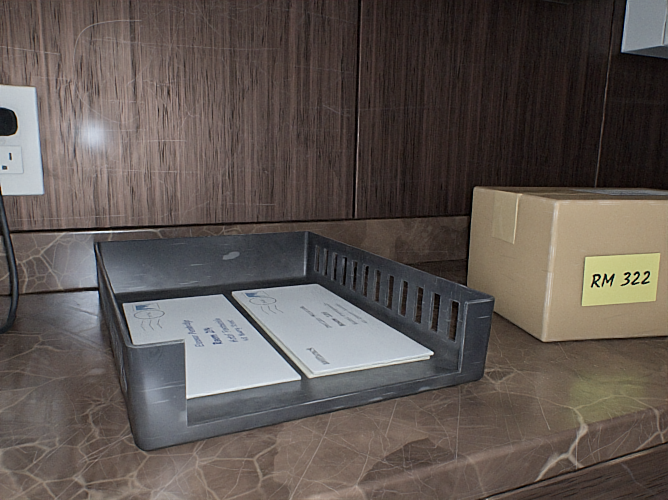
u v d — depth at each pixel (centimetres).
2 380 39.0
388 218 79.8
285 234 68.0
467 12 78.2
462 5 77.7
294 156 71.3
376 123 75.4
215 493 26.8
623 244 48.4
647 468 38.9
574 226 47.3
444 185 81.9
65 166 60.5
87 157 61.3
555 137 89.2
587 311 49.1
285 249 68.3
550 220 47.3
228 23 65.0
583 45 88.2
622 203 47.8
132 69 61.6
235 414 33.9
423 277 47.2
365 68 73.3
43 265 61.6
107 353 44.4
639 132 97.1
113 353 44.5
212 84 65.5
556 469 33.5
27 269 61.0
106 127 61.5
